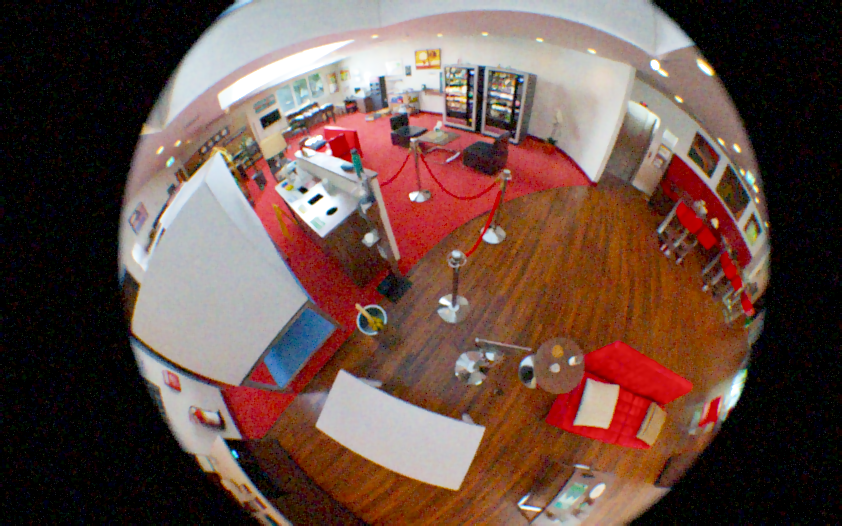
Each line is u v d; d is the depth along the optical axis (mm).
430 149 4012
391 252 1753
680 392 585
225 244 585
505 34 2486
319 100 6386
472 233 2603
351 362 1669
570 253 2391
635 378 932
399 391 1531
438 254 2416
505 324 1898
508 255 2391
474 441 764
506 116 3969
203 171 874
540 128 4244
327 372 1583
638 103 2122
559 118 3252
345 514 499
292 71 3210
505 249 2444
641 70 1076
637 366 895
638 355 889
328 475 874
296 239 2628
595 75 2118
